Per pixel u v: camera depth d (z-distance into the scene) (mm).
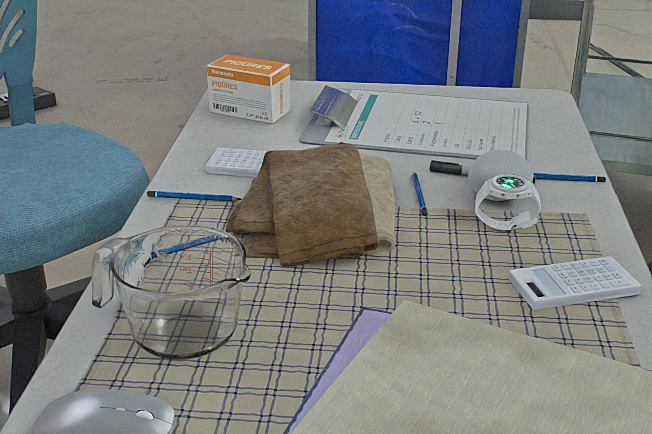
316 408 752
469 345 831
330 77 2859
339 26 2777
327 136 1268
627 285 907
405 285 928
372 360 810
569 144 1255
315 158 1057
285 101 1343
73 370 803
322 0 2743
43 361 815
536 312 885
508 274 948
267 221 995
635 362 814
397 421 738
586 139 1271
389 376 790
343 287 924
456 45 2762
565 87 3598
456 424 735
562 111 1367
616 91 2753
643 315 882
